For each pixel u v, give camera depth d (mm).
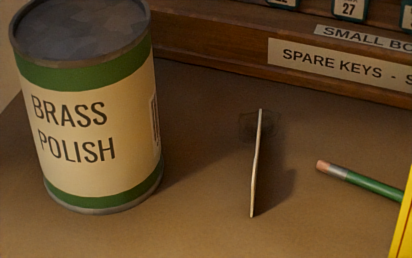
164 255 388
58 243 395
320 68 480
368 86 475
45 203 419
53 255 389
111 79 353
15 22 368
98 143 376
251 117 475
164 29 507
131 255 388
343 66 472
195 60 516
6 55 1041
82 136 371
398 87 466
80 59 338
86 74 345
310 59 478
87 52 349
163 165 438
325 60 474
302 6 495
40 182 433
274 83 502
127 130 379
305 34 469
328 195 419
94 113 362
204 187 427
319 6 495
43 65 342
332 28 473
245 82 504
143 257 387
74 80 346
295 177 431
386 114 474
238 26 482
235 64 505
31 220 409
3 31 1010
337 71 476
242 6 497
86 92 352
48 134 378
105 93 356
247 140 458
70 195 405
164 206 416
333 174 427
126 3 384
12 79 1071
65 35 360
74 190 401
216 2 501
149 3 503
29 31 366
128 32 362
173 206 416
